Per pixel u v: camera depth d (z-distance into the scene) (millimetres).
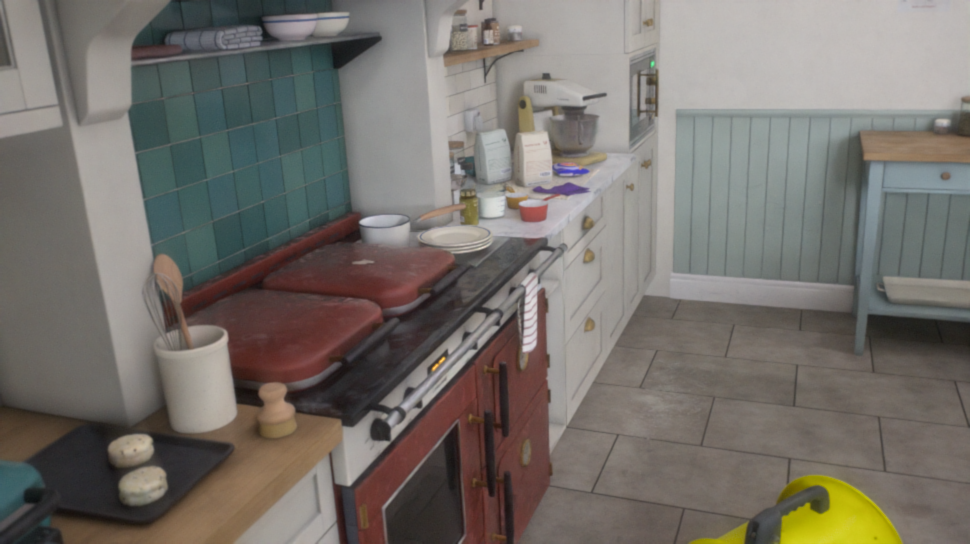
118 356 1400
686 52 4135
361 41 2435
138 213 1419
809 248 4200
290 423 1392
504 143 3149
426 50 2408
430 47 2413
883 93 3881
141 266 1434
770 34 3976
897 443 3011
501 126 3817
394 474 1613
